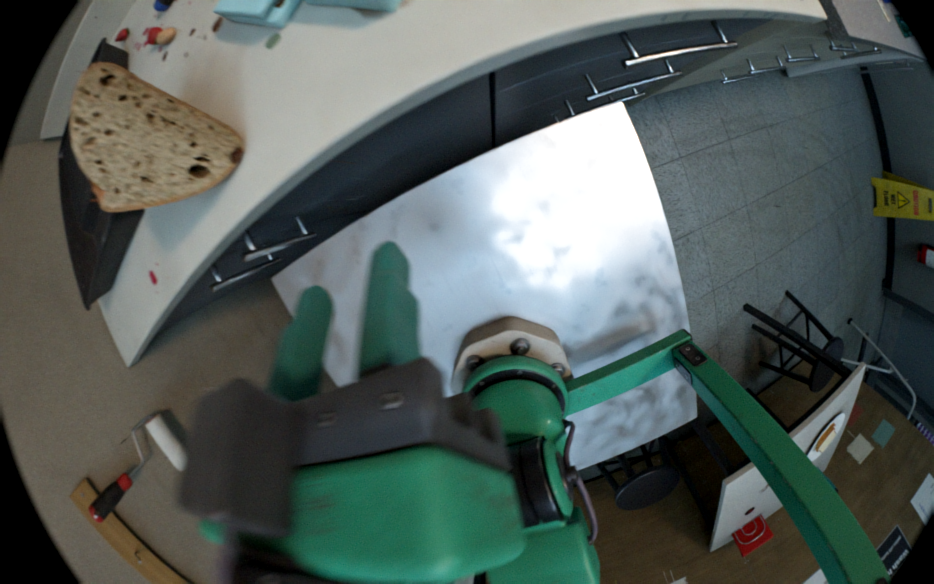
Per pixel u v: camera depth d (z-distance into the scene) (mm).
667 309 417
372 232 396
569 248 394
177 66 150
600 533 1147
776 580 403
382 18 156
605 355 443
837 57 357
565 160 358
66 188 135
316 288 147
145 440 280
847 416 500
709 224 1043
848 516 55
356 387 67
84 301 182
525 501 205
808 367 1146
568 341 437
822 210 951
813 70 542
